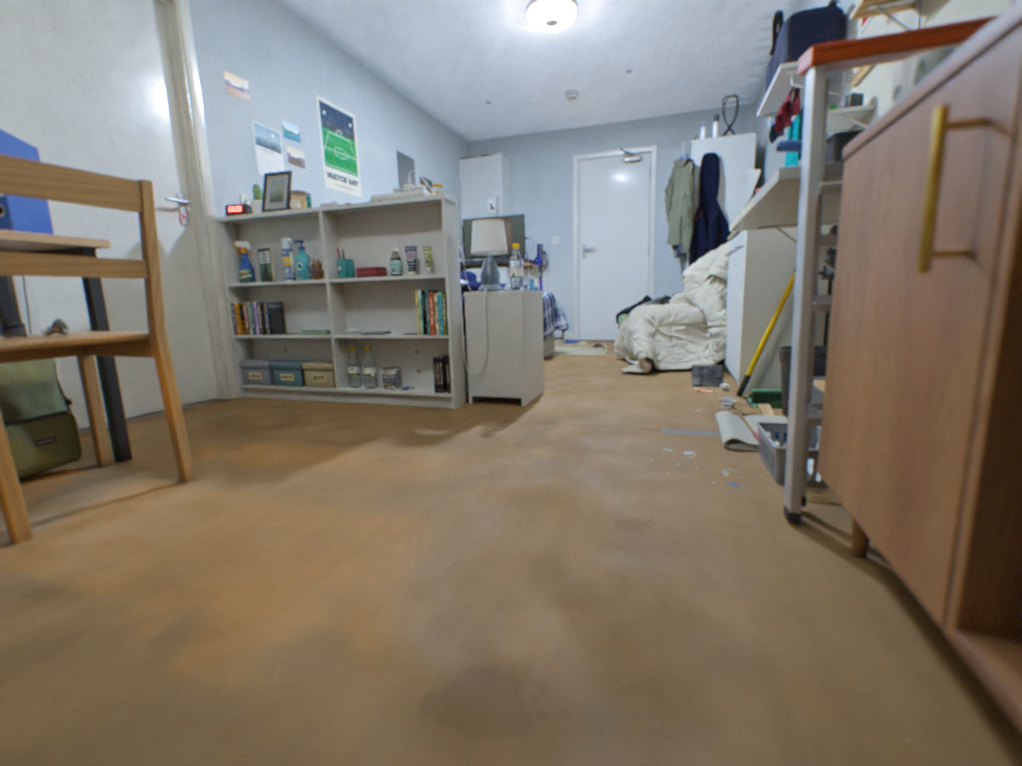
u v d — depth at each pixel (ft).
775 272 7.469
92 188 3.834
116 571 3.108
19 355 4.496
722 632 2.402
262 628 2.525
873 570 2.893
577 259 17.708
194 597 2.809
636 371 10.006
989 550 1.587
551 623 2.503
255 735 1.900
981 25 2.862
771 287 7.522
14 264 3.473
